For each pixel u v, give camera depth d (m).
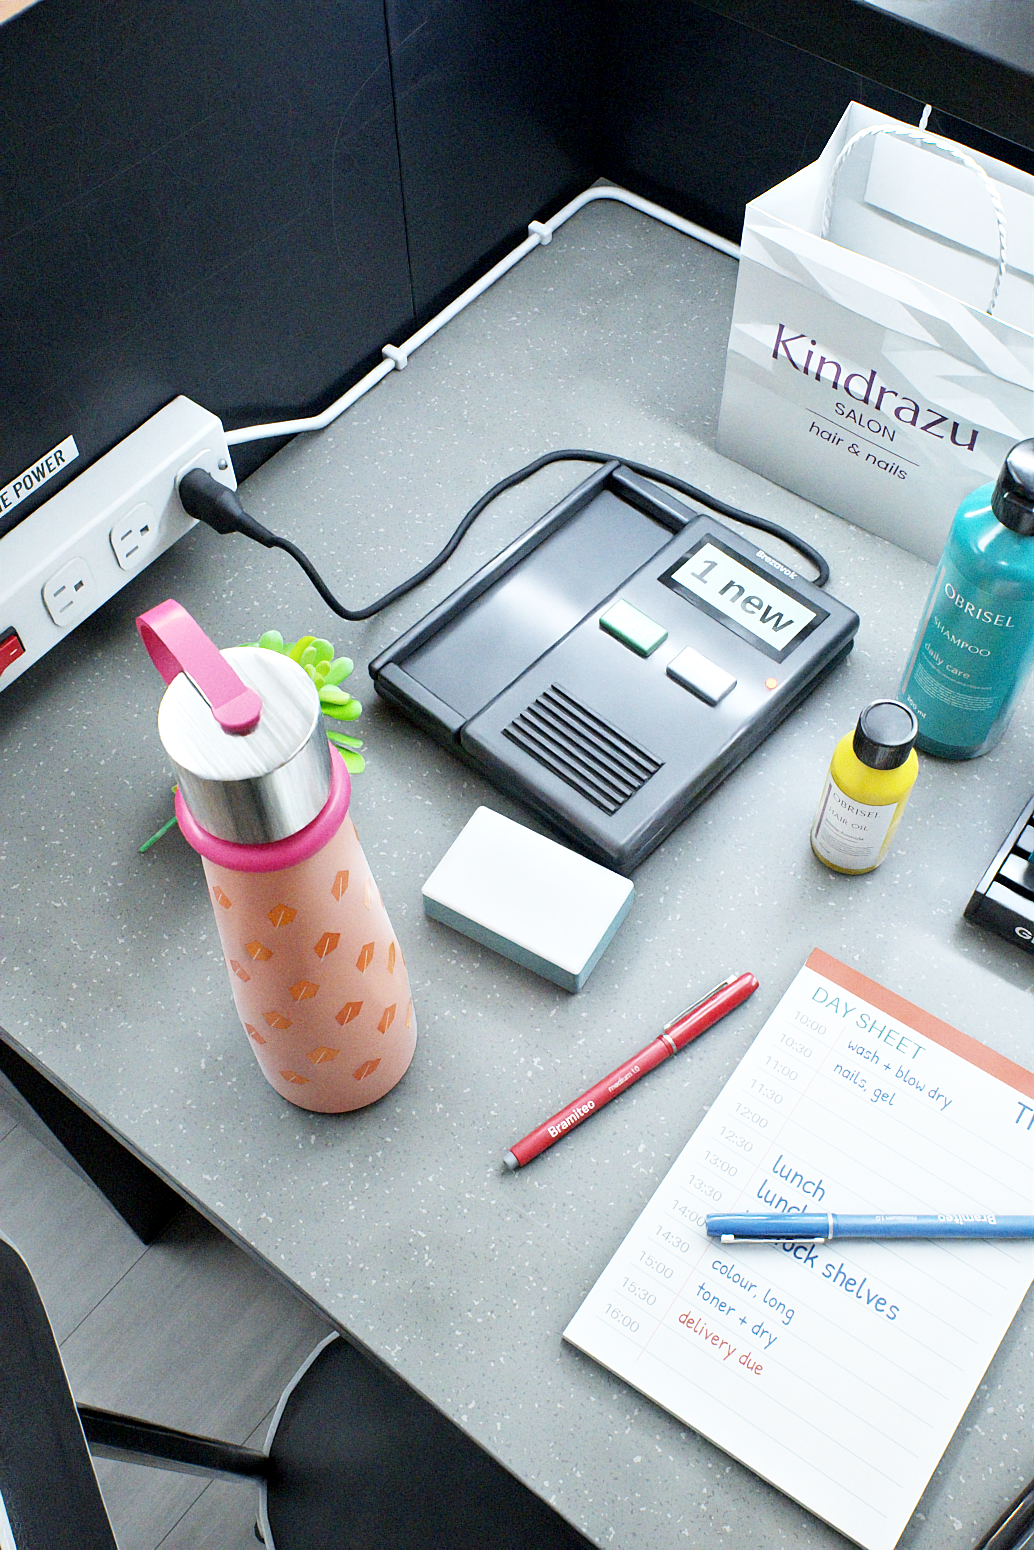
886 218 0.833
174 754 0.476
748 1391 0.622
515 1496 0.853
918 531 0.837
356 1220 0.668
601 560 0.834
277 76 0.738
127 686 0.816
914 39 0.597
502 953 0.727
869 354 0.766
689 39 0.903
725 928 0.737
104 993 0.725
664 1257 0.650
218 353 0.813
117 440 0.787
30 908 0.749
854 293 0.744
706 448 0.897
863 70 0.621
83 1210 1.417
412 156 0.854
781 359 0.806
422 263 0.917
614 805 0.733
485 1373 0.634
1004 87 0.586
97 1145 1.207
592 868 0.728
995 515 0.660
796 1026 0.703
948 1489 0.608
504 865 0.729
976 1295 0.640
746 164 0.940
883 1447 0.610
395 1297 0.650
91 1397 1.332
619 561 0.834
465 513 0.874
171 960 0.733
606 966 0.728
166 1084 0.701
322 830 0.514
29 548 0.750
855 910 0.741
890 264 0.854
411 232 0.891
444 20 0.813
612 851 0.724
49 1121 1.122
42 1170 1.437
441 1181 0.676
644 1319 0.637
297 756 0.477
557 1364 0.635
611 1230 0.664
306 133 0.775
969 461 0.777
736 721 0.757
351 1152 0.683
